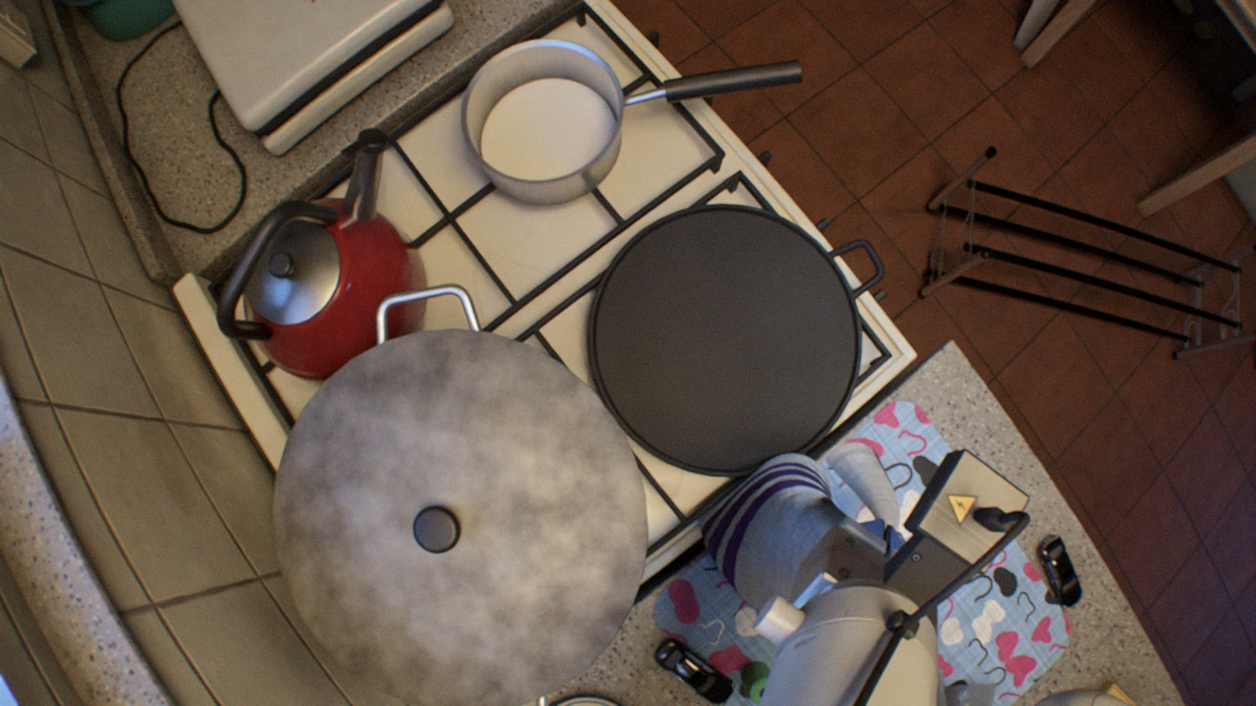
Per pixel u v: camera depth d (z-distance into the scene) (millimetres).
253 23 660
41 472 336
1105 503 1562
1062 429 1587
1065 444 1582
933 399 716
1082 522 1556
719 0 1731
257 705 404
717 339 704
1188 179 1429
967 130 1687
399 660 469
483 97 700
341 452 486
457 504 477
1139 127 1698
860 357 697
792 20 1724
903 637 288
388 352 501
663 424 693
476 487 479
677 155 776
